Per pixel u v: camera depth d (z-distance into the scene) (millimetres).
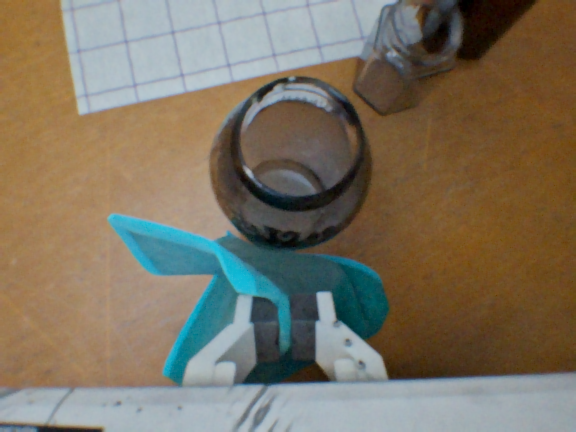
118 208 352
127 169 358
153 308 343
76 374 332
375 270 359
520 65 396
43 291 339
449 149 379
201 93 371
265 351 128
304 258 255
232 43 378
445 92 387
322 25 387
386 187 370
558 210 378
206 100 371
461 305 360
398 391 88
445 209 371
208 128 367
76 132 359
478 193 375
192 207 357
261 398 87
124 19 375
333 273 289
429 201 371
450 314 358
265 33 382
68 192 352
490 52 396
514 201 376
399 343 352
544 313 364
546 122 389
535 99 392
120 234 145
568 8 409
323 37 385
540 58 399
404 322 355
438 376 350
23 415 83
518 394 85
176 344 337
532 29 403
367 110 379
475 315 359
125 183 356
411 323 355
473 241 368
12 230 344
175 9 380
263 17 384
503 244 370
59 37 370
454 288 361
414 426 79
